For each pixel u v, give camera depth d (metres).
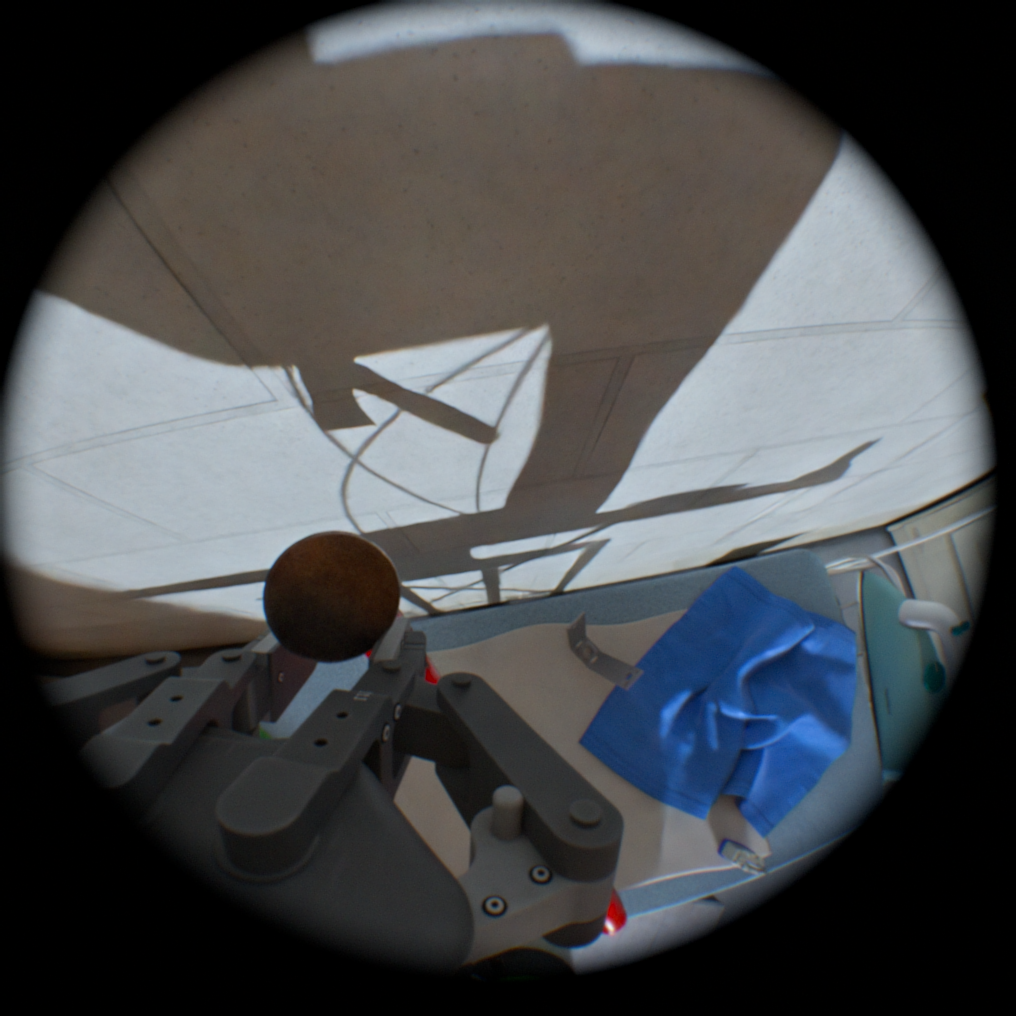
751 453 0.465
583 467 0.420
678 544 0.939
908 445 0.553
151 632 0.937
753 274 0.209
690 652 0.500
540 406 0.299
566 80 0.118
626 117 0.131
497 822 0.066
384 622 0.130
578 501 0.520
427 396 0.266
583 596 0.536
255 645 0.127
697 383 0.305
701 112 0.130
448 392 0.266
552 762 0.076
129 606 0.660
